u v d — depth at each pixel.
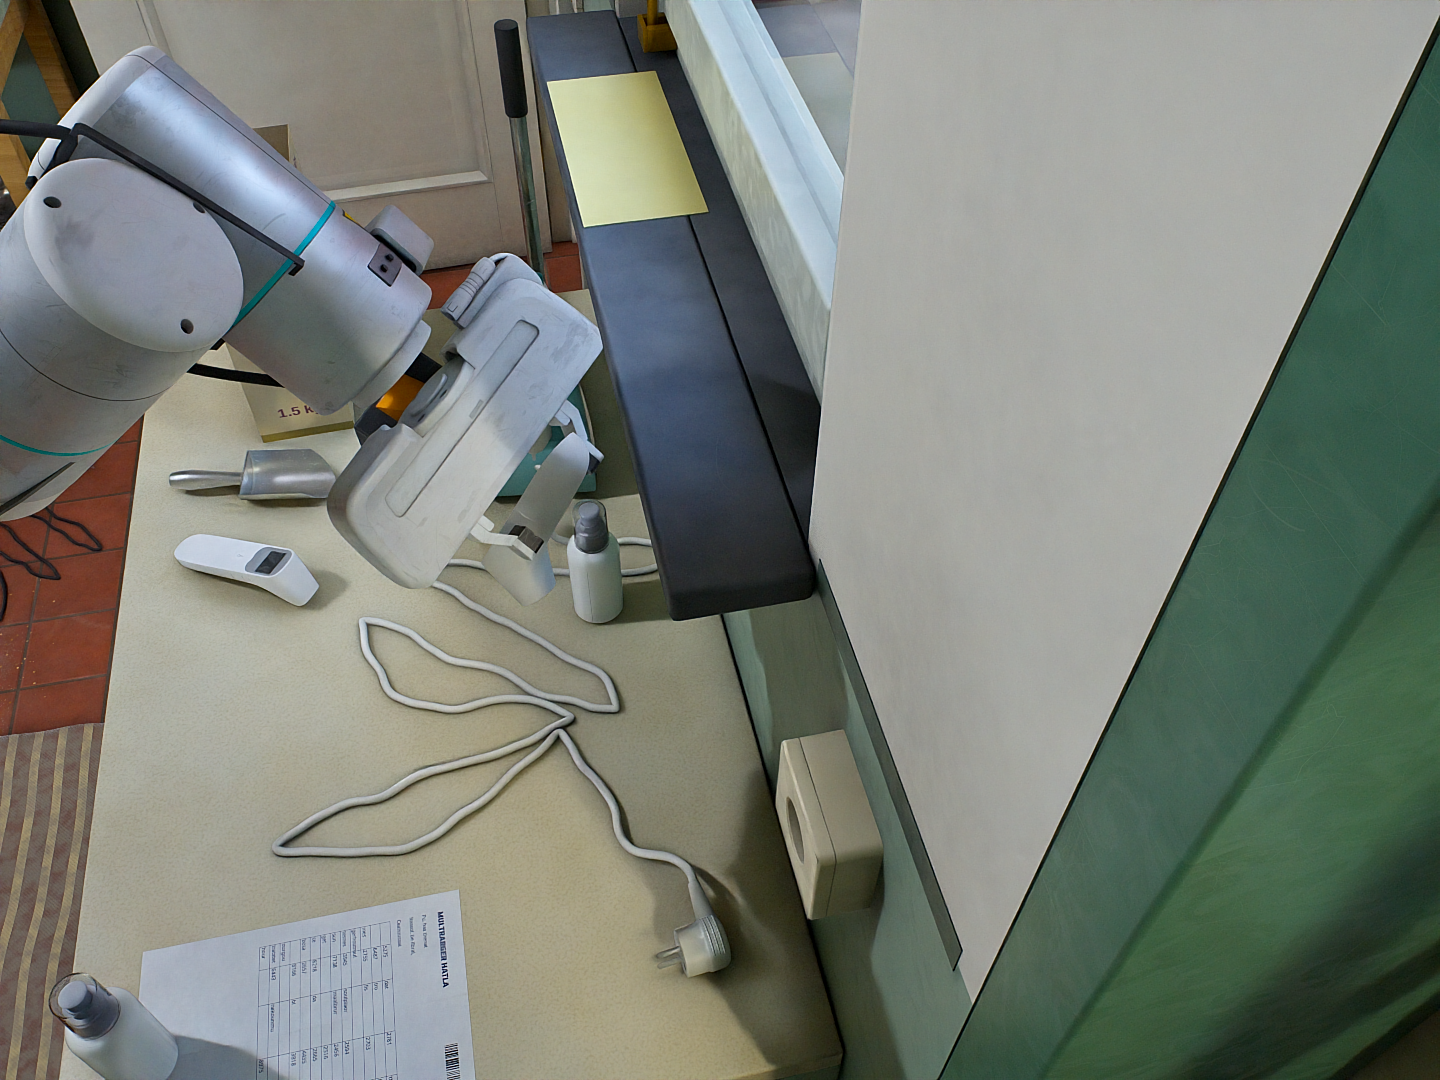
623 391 0.815
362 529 0.677
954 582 0.480
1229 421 0.278
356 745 1.024
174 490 1.217
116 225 0.540
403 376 0.762
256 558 1.108
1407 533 0.227
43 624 2.170
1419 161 0.209
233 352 1.171
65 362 0.543
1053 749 0.409
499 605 1.124
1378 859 0.363
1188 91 0.273
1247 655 0.286
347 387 0.657
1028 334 0.376
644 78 1.089
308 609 1.119
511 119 1.455
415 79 2.512
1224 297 0.272
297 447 1.259
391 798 0.991
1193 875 0.338
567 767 1.012
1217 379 0.280
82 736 1.999
